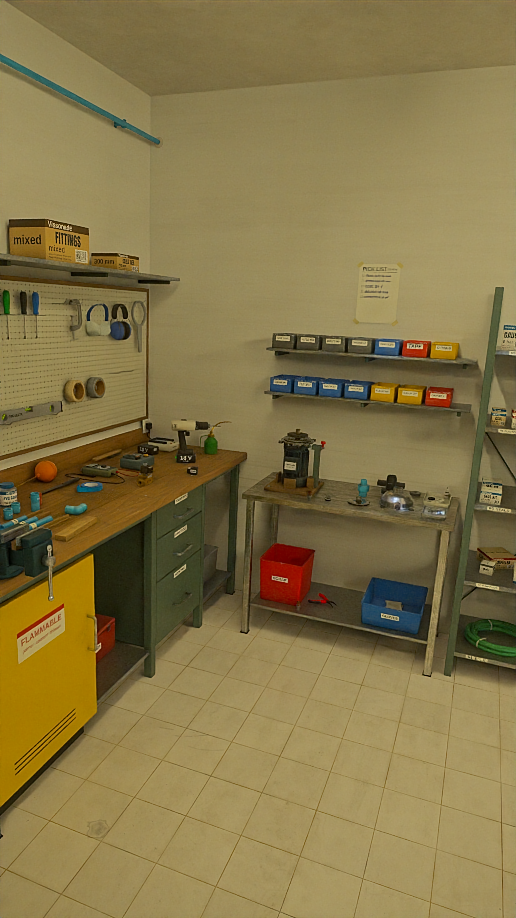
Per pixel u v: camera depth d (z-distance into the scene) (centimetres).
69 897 179.8
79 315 295.8
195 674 294.0
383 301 317.1
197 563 322.5
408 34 250.5
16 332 263.0
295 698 279.0
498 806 221.0
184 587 310.8
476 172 289.7
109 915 175.0
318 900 182.4
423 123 293.4
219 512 378.7
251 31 254.5
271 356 345.6
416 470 329.6
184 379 368.3
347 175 310.8
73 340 294.6
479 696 286.2
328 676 297.2
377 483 325.9
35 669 206.5
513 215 287.9
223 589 385.2
